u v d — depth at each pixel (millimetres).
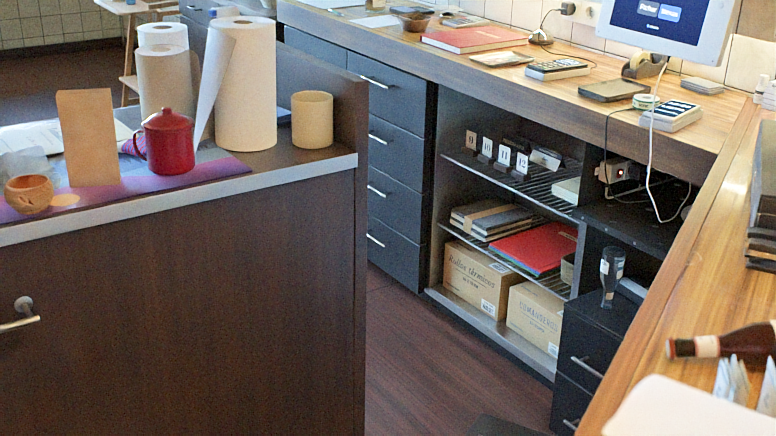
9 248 1576
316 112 1919
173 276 1799
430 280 3117
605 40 2718
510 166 2754
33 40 6431
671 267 1400
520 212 2977
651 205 2336
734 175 1787
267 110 1921
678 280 1359
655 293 1319
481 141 3011
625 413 757
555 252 2771
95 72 6112
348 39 3096
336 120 1991
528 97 2376
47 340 1686
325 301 2068
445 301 3058
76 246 1651
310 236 1970
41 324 1667
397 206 3110
